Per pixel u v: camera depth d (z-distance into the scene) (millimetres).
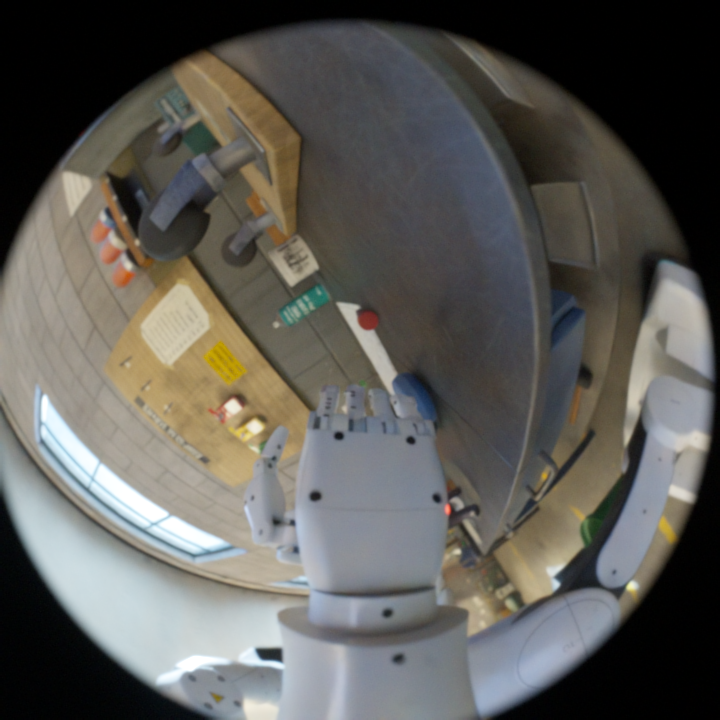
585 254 280
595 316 355
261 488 111
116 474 806
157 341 601
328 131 58
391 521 76
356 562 62
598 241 212
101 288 419
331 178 100
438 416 254
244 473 1000
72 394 508
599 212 151
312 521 75
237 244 302
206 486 1015
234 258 318
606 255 212
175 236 107
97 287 406
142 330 560
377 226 104
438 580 528
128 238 334
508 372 79
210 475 983
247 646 1351
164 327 589
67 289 311
